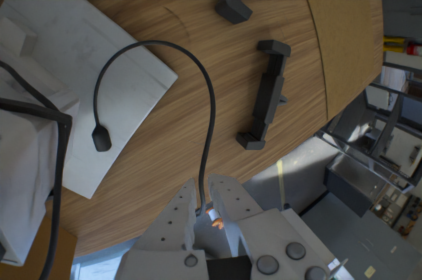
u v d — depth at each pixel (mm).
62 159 50
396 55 1306
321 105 222
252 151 206
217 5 115
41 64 83
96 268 1135
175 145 165
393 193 1829
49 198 57
